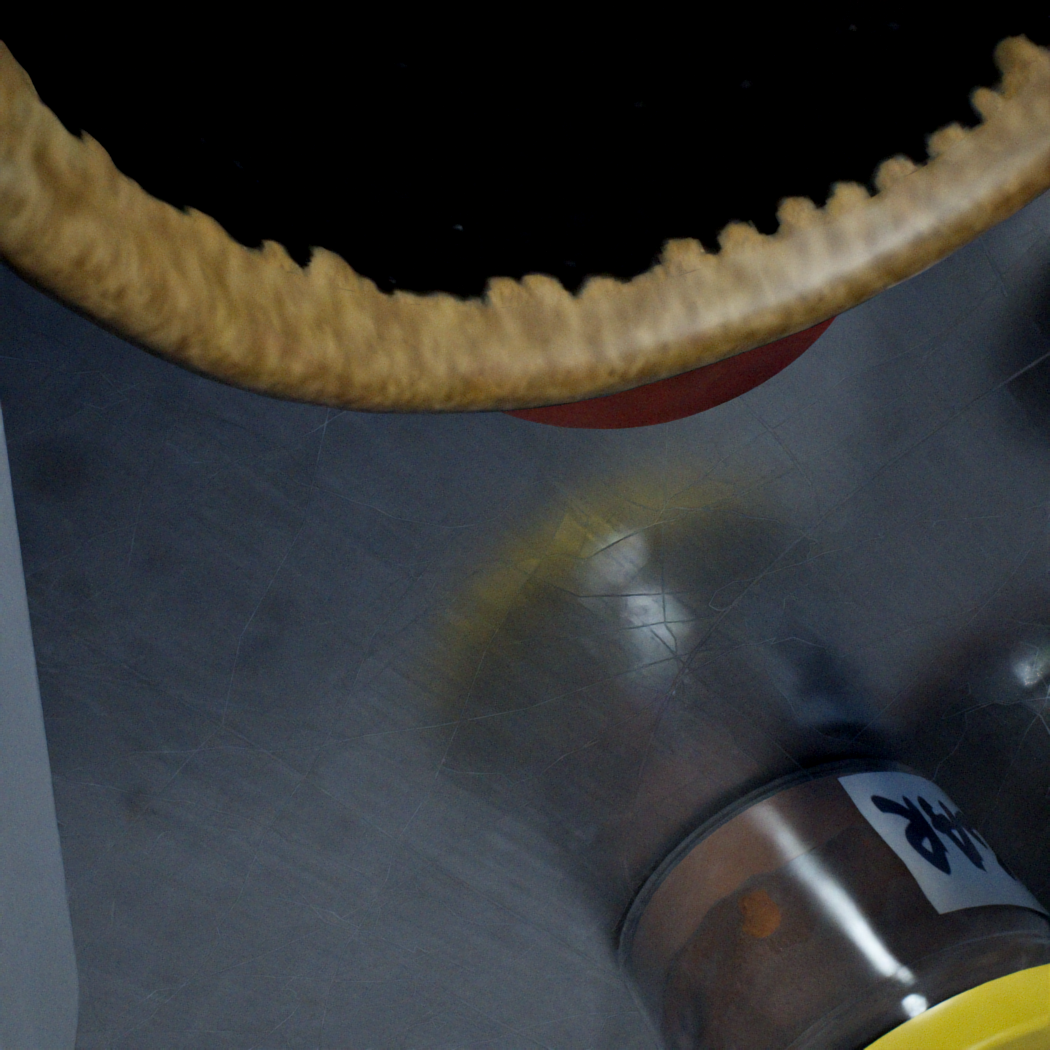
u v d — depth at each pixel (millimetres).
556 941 377
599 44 189
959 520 348
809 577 341
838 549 340
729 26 187
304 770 322
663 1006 367
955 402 329
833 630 353
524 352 165
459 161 176
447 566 307
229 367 150
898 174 174
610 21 191
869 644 359
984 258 312
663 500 316
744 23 187
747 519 327
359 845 338
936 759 389
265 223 158
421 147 176
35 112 138
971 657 373
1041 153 173
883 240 173
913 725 379
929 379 323
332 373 155
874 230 173
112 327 144
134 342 146
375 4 192
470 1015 380
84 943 326
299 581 297
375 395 158
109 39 162
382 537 298
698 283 171
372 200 169
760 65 184
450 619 314
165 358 148
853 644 357
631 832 365
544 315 167
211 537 285
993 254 312
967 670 375
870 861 356
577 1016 394
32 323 253
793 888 355
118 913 325
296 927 345
